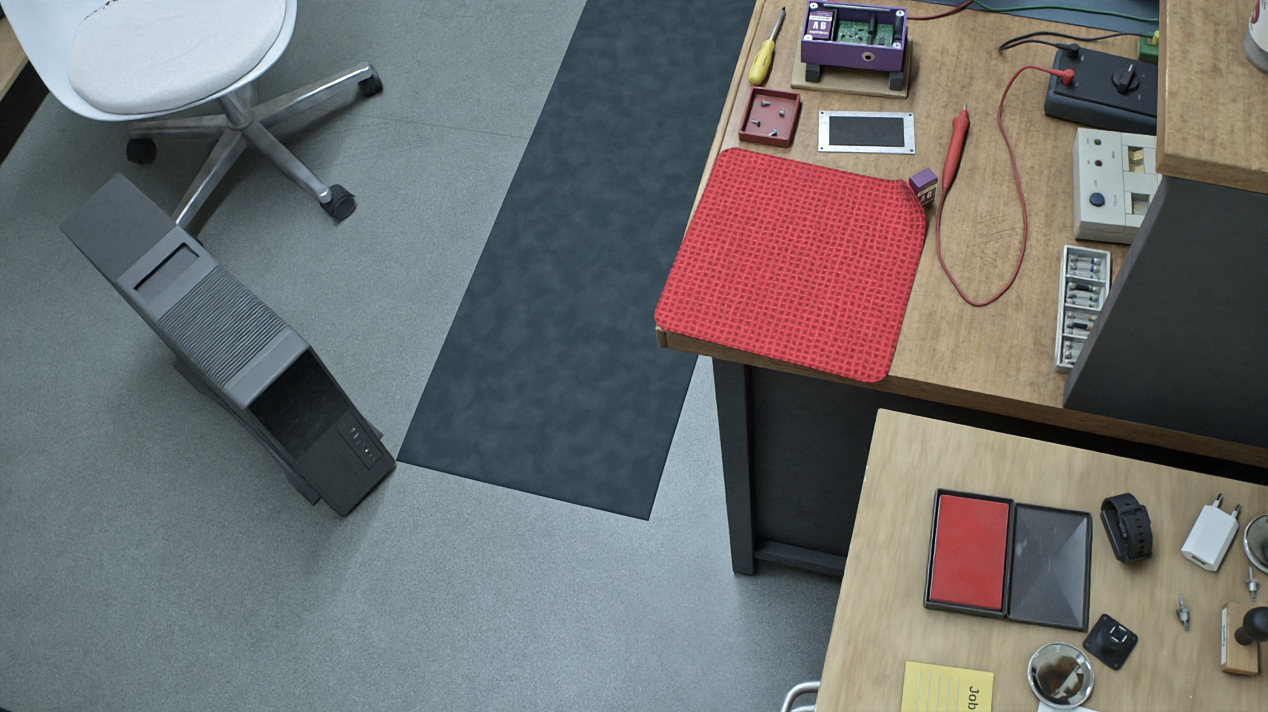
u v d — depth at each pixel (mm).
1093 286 1131
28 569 2138
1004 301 1145
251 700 1955
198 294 1801
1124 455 1243
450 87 2620
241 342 1744
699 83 2521
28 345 2413
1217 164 728
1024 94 1275
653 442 2102
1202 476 975
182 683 1985
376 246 2416
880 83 1298
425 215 2440
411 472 2140
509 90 2590
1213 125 741
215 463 2203
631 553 2007
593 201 2394
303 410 1810
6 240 2580
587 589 1984
